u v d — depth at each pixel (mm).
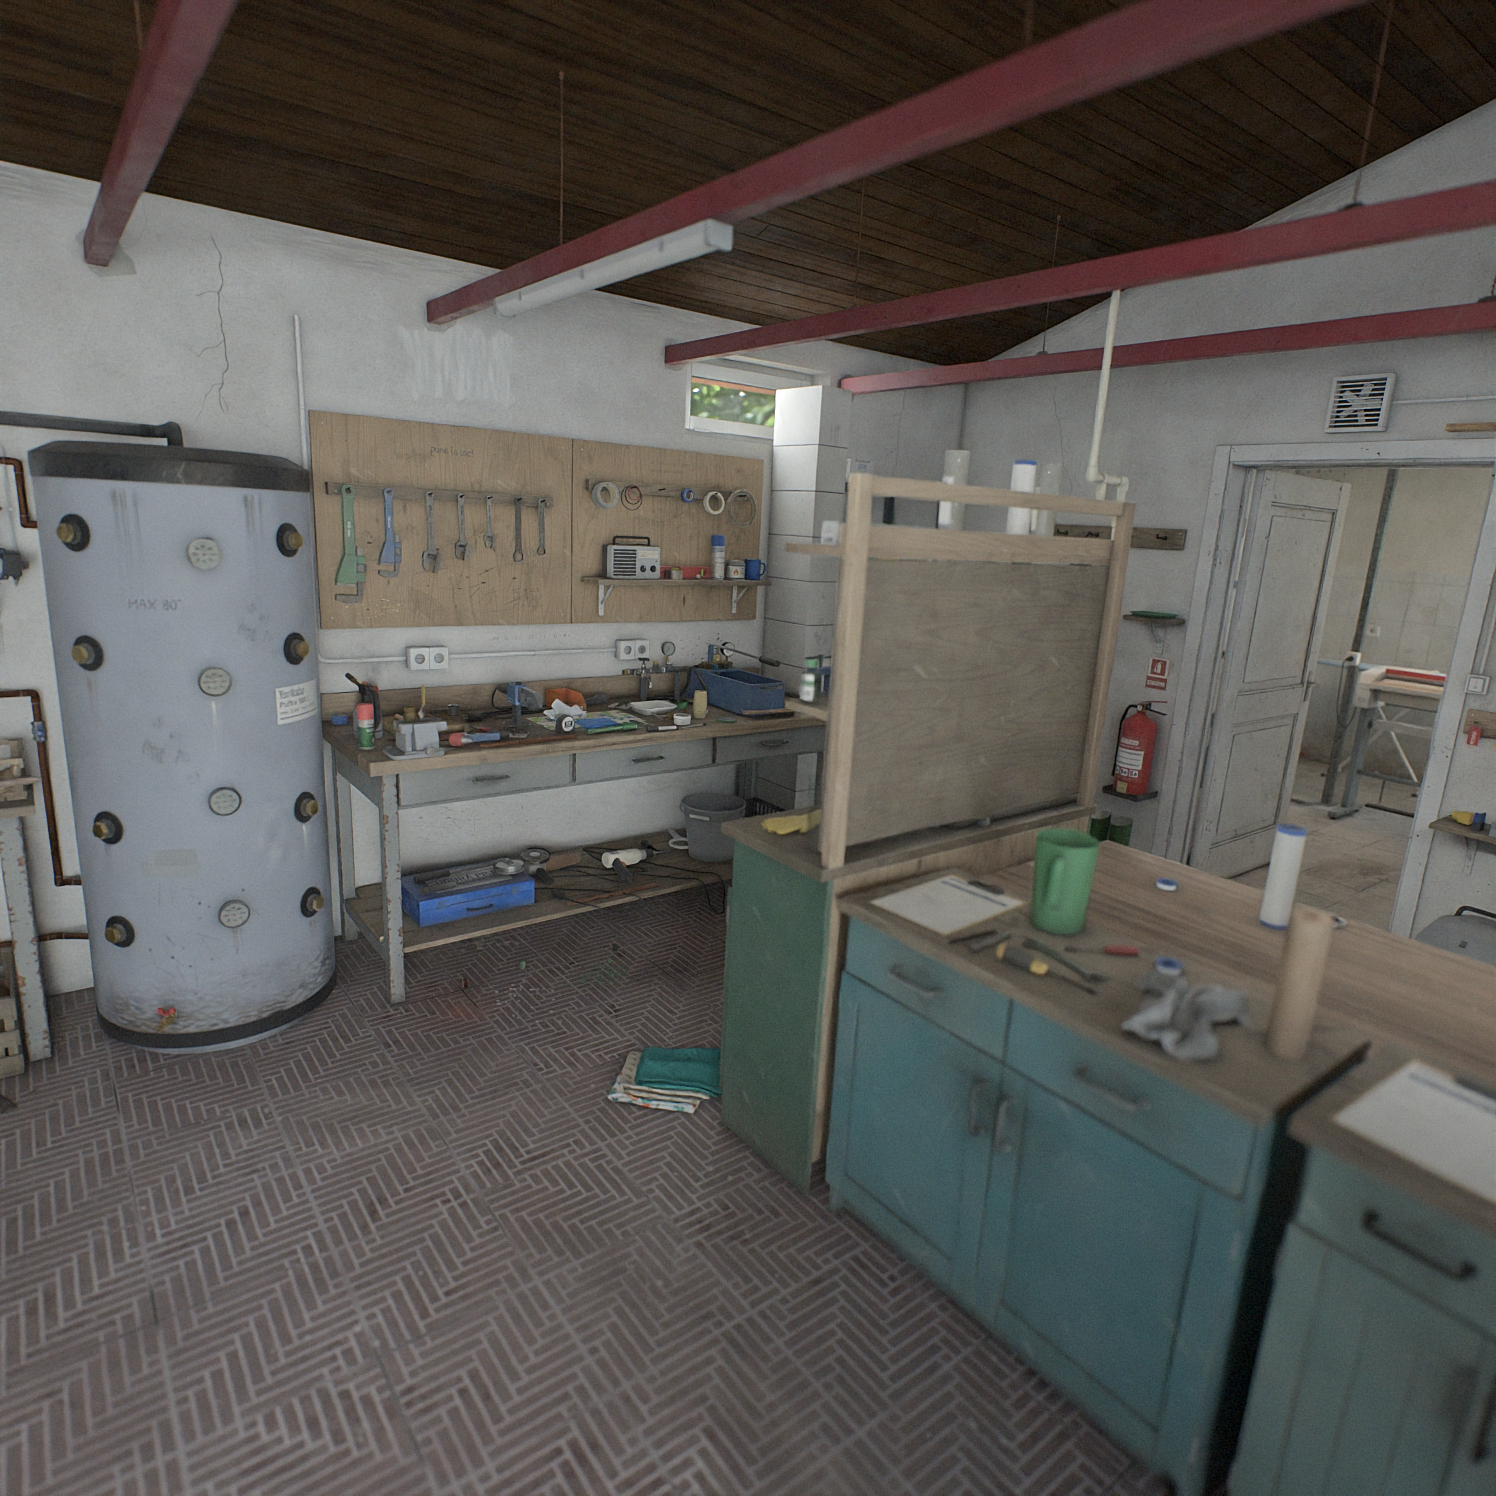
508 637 3906
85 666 2572
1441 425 3522
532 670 4004
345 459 3362
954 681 2403
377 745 3196
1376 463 3738
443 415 3555
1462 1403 1303
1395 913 3800
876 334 4575
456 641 3775
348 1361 1896
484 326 3576
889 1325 2056
